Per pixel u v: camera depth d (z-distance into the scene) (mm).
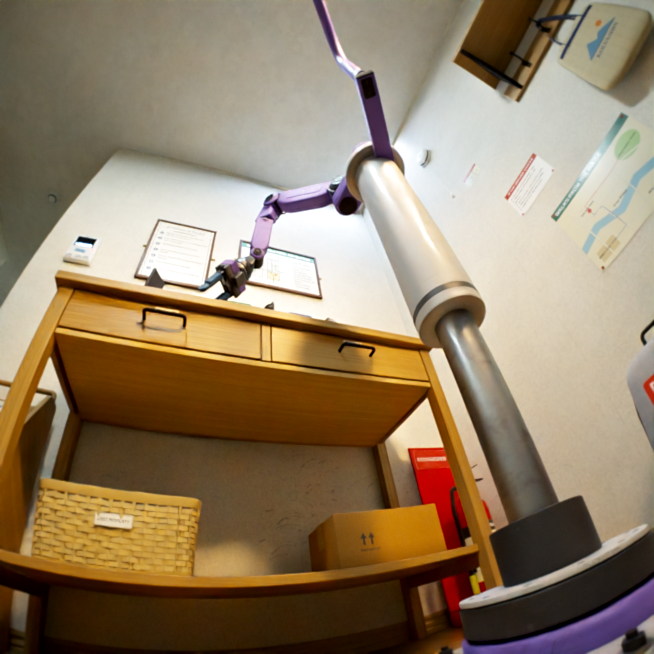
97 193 1605
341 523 730
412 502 1167
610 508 715
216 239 1734
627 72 754
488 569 663
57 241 1288
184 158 2149
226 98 1930
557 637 178
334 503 1062
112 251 1389
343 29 1739
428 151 1838
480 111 1458
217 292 1487
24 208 2087
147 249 1465
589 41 806
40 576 454
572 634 173
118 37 1525
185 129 2015
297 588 624
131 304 765
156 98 1836
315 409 986
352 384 921
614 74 739
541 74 1105
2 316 962
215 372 803
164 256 1487
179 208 1791
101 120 1838
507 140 1284
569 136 991
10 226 2147
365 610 858
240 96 1938
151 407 873
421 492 1150
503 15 1122
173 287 1402
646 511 618
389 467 1180
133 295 773
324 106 2064
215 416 942
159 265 1438
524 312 1134
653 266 709
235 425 992
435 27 1763
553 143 1058
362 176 797
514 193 1231
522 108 1206
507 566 284
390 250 622
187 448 994
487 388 402
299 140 2203
